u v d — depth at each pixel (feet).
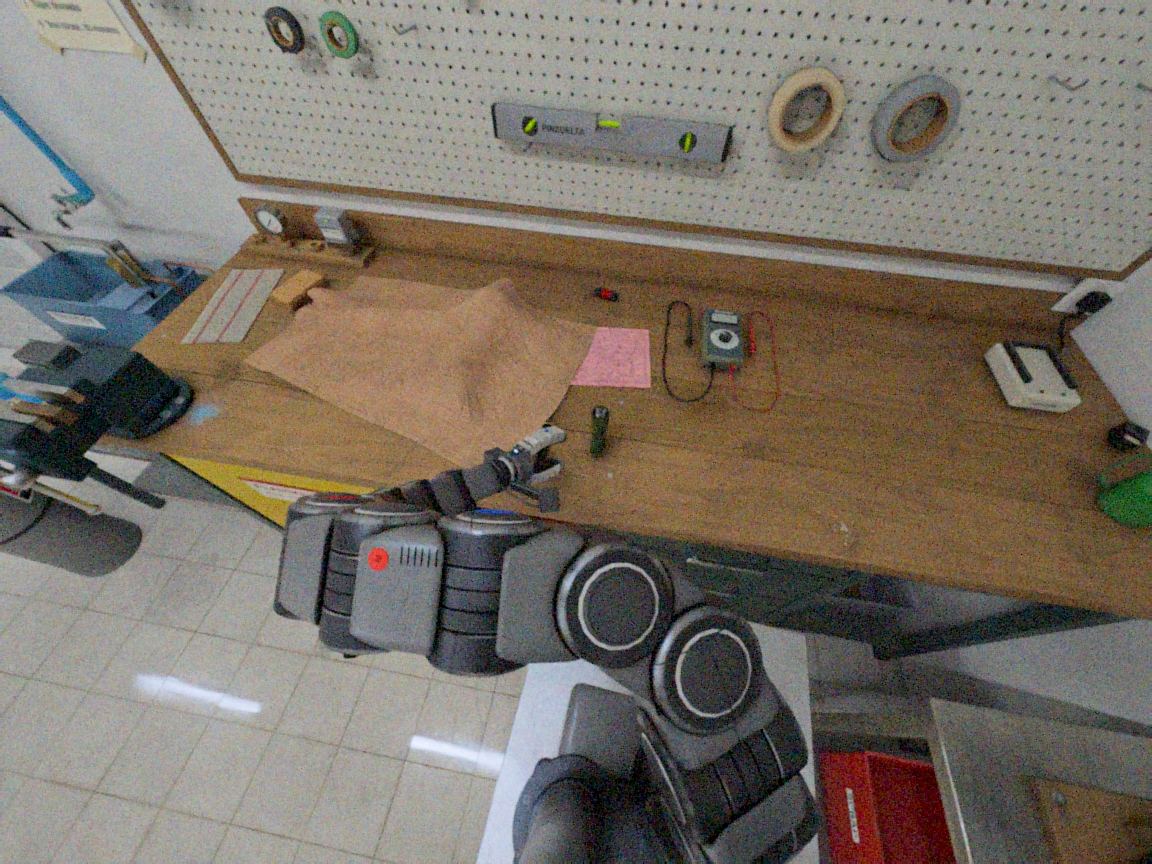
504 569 0.586
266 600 4.780
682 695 0.611
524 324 2.967
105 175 3.623
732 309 3.320
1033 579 2.176
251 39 2.569
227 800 3.818
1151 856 1.773
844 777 3.230
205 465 3.129
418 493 1.403
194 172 3.457
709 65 2.312
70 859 3.585
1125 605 2.113
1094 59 2.055
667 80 2.396
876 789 3.510
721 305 3.345
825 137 2.327
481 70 2.504
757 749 0.656
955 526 2.331
